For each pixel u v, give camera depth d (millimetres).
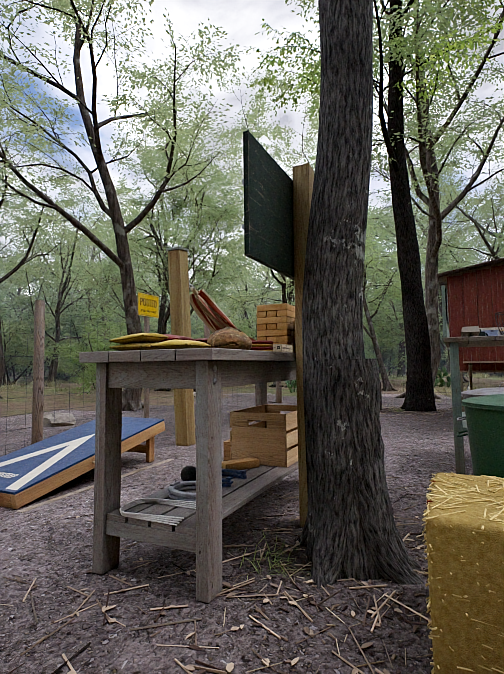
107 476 1501
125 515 1444
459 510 1009
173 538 1360
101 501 1484
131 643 1112
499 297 4534
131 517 1437
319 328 1597
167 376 1408
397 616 1213
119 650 1086
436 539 960
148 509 1518
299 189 1948
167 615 1228
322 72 1785
